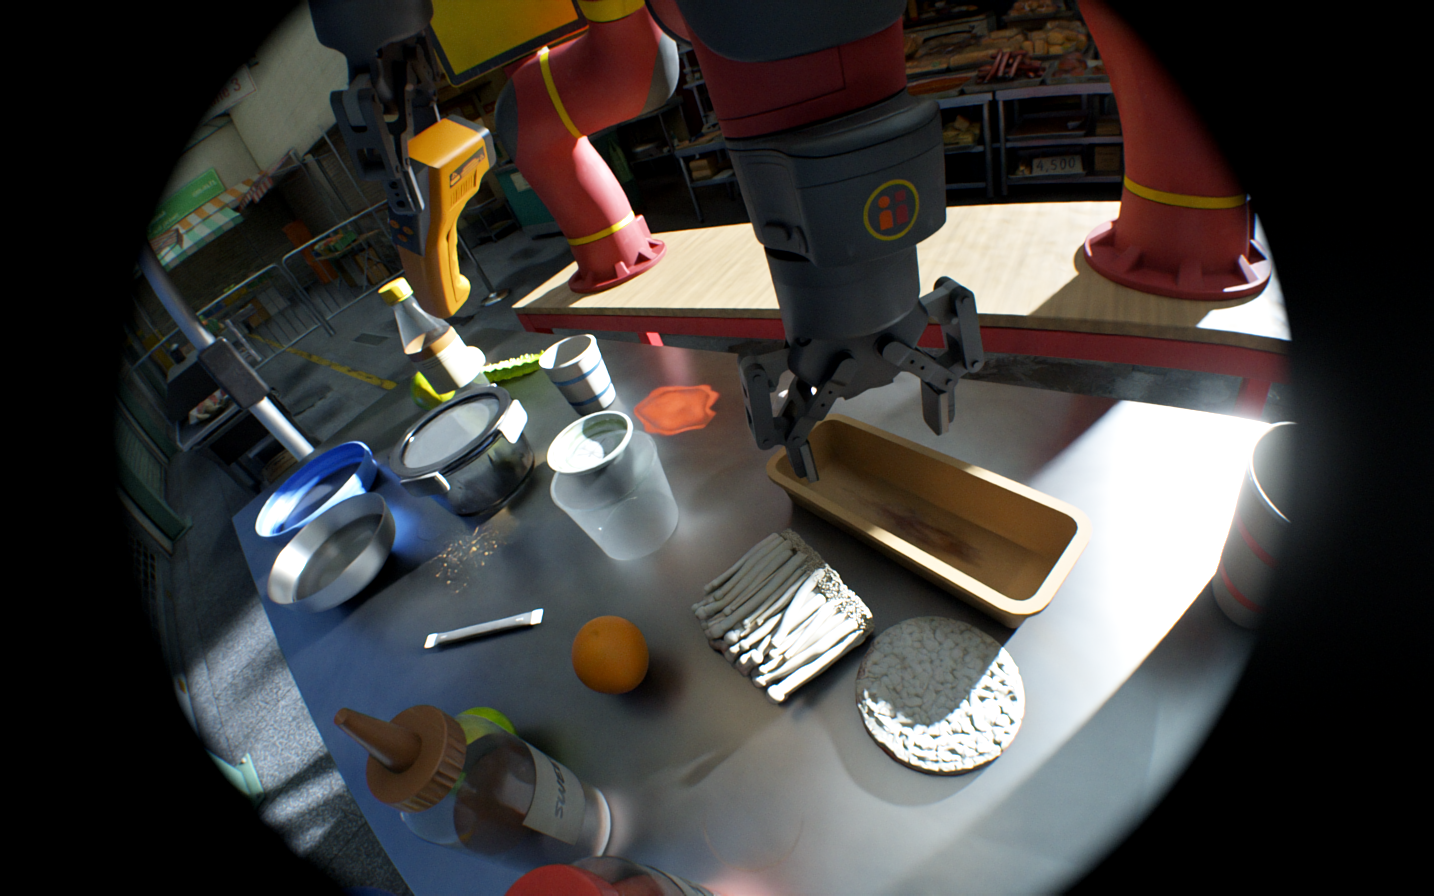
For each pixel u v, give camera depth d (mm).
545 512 506
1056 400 404
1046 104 2935
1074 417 384
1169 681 230
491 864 269
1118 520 309
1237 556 218
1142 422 358
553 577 435
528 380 754
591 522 473
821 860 230
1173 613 255
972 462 386
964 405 434
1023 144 2688
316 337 6471
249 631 2098
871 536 322
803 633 294
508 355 855
